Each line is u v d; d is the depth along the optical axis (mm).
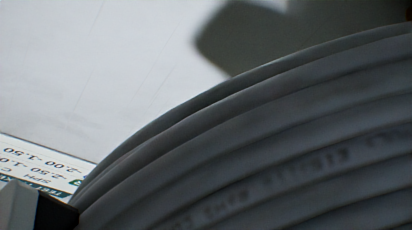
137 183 148
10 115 415
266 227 134
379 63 141
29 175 497
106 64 354
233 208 138
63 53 347
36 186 517
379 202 131
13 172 494
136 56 344
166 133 149
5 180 510
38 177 500
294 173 136
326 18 305
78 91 382
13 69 365
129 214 149
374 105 137
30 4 311
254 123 139
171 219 144
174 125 150
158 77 362
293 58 150
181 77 360
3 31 333
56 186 514
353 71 140
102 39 333
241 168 139
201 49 334
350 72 141
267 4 298
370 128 137
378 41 142
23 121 421
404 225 130
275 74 150
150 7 307
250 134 140
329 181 134
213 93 154
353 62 140
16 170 490
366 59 140
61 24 324
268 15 306
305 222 133
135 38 330
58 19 320
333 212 132
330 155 135
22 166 483
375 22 305
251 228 135
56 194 530
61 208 155
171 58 344
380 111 137
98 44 337
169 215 145
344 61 141
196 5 303
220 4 301
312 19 306
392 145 134
